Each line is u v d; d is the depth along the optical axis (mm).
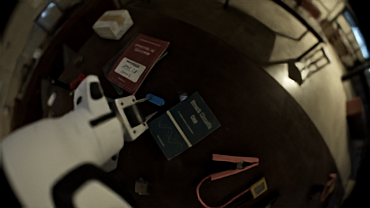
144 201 309
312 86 1295
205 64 439
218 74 426
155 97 390
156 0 1949
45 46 700
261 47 1505
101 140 105
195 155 355
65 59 739
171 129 367
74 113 94
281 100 388
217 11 1754
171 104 403
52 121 62
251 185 297
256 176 317
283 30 1667
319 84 1297
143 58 428
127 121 180
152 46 442
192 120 372
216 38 475
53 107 425
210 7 1795
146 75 418
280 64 1418
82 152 77
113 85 418
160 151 363
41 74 767
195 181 330
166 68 440
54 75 1016
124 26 481
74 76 466
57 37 772
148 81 429
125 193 83
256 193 279
